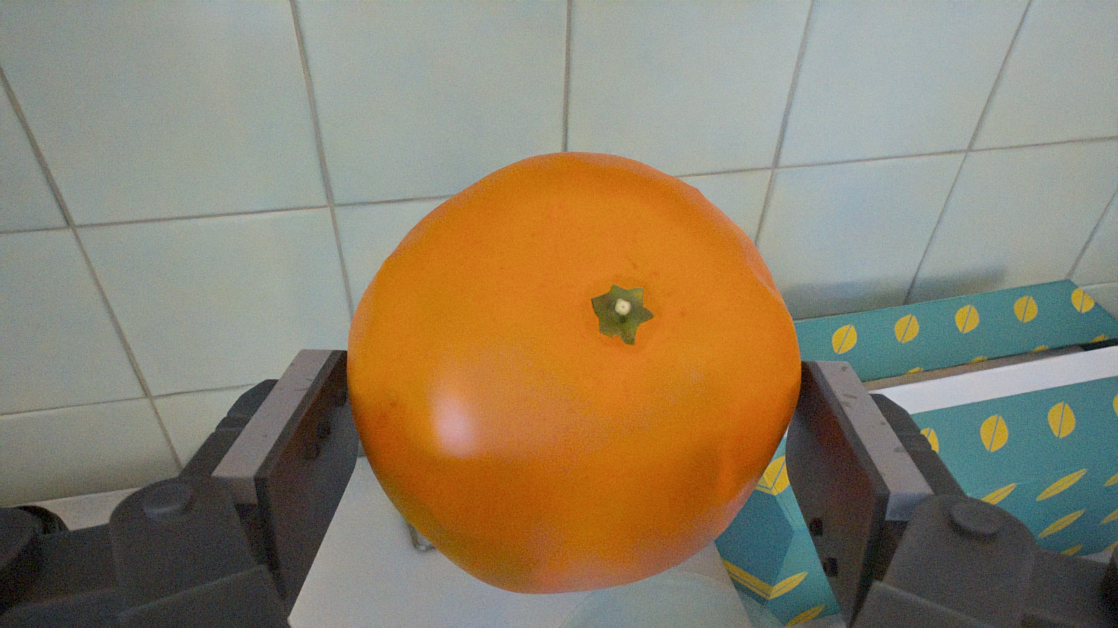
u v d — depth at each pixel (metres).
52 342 0.400
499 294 0.110
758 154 0.410
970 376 0.383
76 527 0.423
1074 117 0.436
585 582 0.116
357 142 0.362
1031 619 0.085
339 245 0.398
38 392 0.418
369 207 0.386
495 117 0.368
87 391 0.424
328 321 0.425
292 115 0.348
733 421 0.112
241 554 0.084
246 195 0.368
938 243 0.479
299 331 0.426
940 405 0.388
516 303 0.109
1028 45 0.400
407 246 0.121
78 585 0.087
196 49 0.322
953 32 0.387
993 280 0.511
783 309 0.120
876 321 0.433
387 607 0.395
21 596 0.085
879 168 0.432
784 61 0.379
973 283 0.509
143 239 0.373
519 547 0.109
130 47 0.317
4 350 0.397
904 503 0.098
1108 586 0.086
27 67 0.315
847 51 0.382
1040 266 0.511
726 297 0.115
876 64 0.390
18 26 0.305
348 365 0.124
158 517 0.088
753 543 0.377
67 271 0.376
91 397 0.427
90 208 0.358
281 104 0.344
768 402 0.115
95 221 0.362
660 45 0.361
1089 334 0.431
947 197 0.457
